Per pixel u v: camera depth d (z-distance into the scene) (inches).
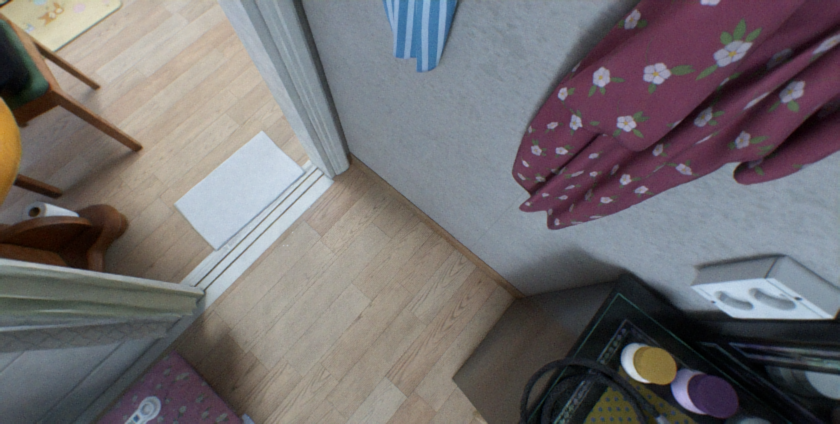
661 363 22.10
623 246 24.51
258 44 30.39
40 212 48.11
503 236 38.84
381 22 24.29
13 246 45.42
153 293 37.78
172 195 58.32
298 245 55.45
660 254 22.37
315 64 36.75
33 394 38.89
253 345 51.10
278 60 32.21
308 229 56.20
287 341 51.20
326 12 28.45
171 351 47.66
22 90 44.01
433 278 53.59
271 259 54.85
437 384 49.18
